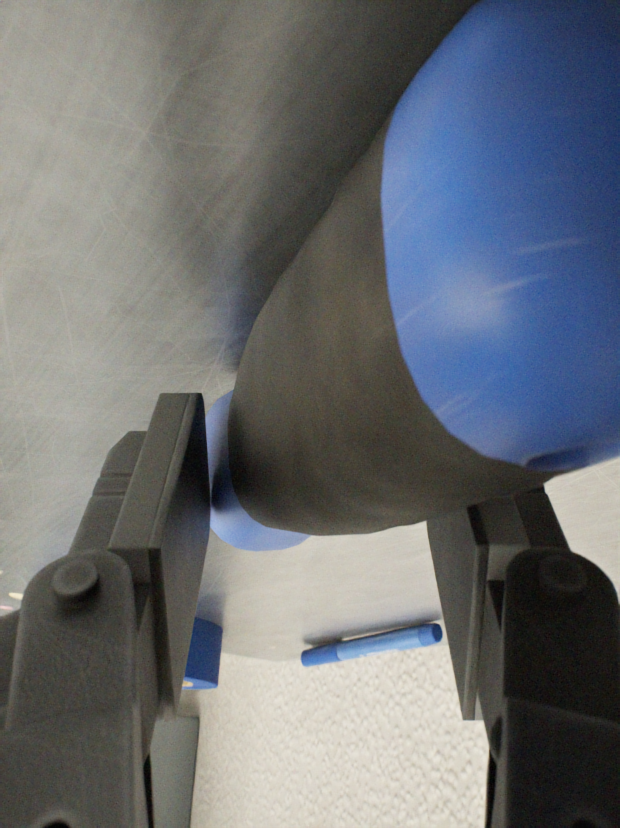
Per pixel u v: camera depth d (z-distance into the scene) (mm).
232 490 122
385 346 64
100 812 57
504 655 75
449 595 109
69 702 72
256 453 98
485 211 53
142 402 158
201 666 408
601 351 52
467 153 54
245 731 606
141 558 91
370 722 473
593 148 52
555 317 51
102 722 63
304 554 263
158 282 116
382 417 68
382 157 65
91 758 60
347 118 83
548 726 62
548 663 74
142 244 108
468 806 393
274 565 283
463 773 400
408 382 62
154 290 118
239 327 126
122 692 72
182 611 105
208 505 130
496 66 54
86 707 71
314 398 78
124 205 100
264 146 88
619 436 58
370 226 65
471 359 55
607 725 63
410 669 450
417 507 82
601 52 54
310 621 390
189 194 97
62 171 96
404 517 91
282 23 73
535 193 52
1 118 89
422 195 57
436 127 56
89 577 83
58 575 83
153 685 94
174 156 91
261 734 584
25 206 103
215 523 133
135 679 73
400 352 62
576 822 56
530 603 81
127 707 64
